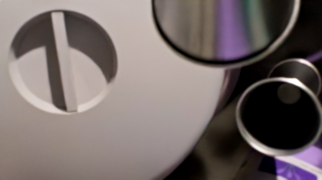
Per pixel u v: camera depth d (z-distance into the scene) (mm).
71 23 160
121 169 177
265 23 80
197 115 186
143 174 184
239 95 307
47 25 158
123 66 160
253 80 298
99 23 155
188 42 87
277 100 247
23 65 158
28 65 159
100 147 168
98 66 165
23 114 155
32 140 160
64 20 156
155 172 187
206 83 184
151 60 165
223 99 258
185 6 75
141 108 168
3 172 165
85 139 164
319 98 276
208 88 185
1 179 167
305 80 251
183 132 185
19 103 153
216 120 323
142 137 174
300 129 200
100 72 166
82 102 167
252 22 77
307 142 179
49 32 158
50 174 168
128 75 162
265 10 76
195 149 341
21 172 166
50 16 157
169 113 176
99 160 171
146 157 180
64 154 165
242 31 79
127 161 176
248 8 72
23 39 156
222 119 320
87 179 174
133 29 160
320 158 261
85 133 163
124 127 168
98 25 158
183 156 193
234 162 324
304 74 257
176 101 176
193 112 184
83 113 160
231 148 322
